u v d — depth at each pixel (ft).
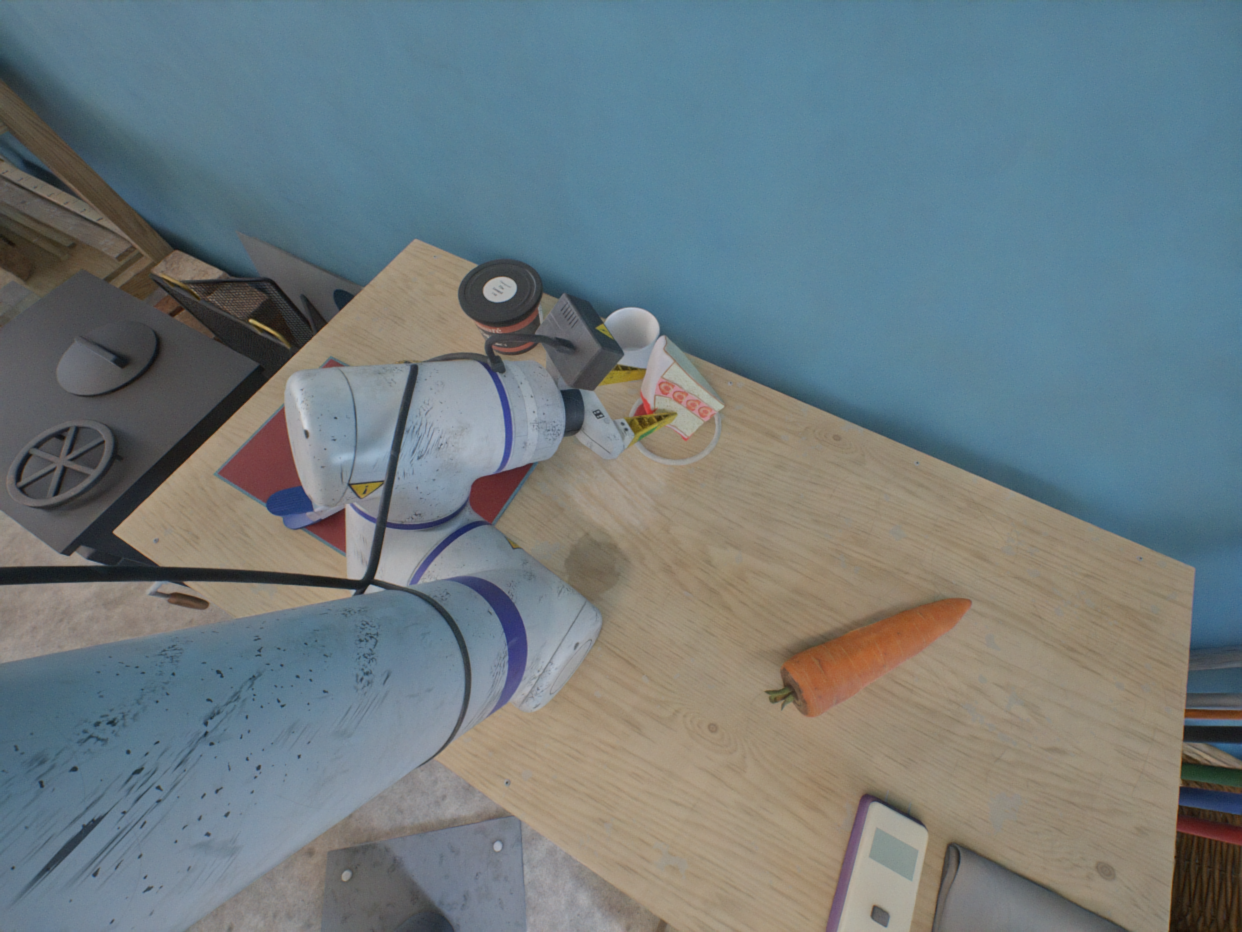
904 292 1.840
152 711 0.496
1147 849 1.625
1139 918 1.551
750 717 1.804
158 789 0.467
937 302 1.808
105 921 0.424
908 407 2.285
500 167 2.326
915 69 1.316
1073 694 1.823
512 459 1.421
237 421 2.371
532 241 2.641
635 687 1.852
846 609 1.963
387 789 3.955
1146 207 1.312
